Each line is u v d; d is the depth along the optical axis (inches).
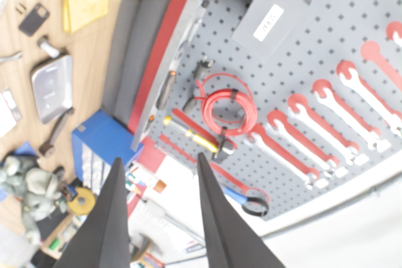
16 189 23.13
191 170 36.41
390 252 32.79
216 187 3.50
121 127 41.21
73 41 23.18
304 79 22.18
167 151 39.44
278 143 28.35
